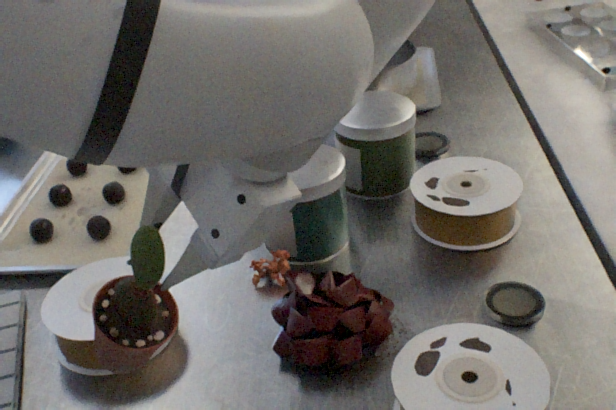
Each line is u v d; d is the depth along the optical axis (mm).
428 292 675
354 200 816
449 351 553
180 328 665
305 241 713
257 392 592
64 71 213
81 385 617
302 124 275
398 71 992
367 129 768
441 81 1057
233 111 248
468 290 673
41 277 750
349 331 630
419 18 345
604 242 715
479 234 715
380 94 829
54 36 207
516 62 1089
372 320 606
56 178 914
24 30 205
